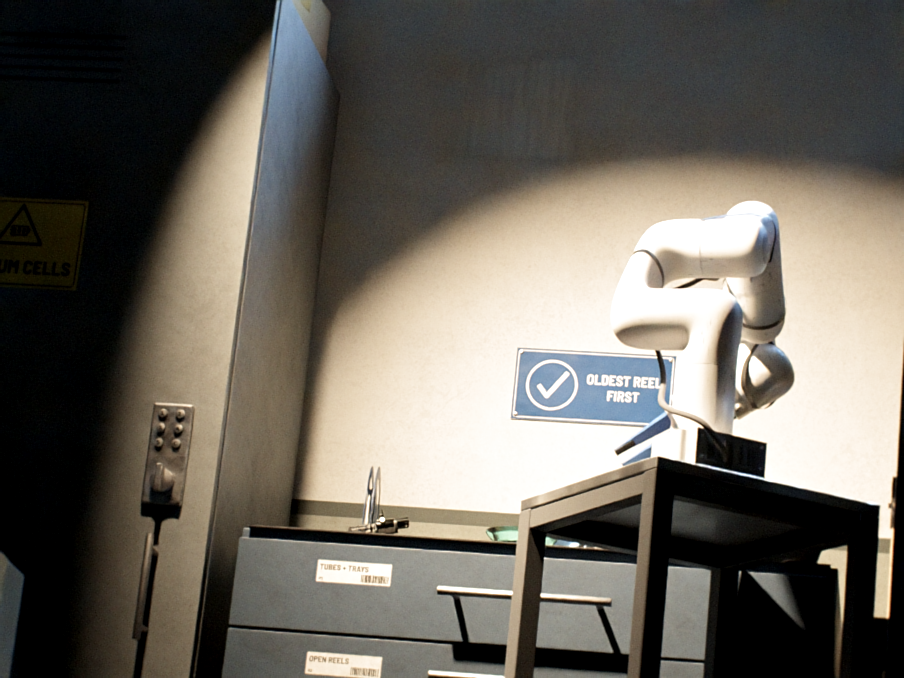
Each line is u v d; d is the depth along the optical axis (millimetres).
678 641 3550
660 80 4345
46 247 3890
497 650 3583
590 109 4349
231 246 3847
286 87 4031
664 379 3414
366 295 4312
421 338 4276
